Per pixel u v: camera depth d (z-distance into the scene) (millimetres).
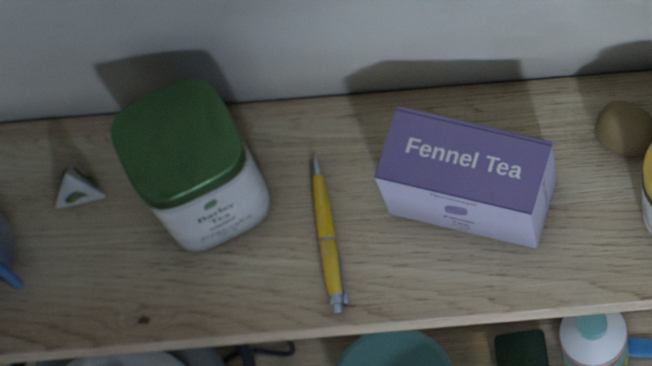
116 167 1411
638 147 1377
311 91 1423
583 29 1360
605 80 1433
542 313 1370
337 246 1385
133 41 1316
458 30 1344
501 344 1967
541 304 1366
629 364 1989
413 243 1385
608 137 1377
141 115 1302
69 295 1373
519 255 1380
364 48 1359
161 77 1377
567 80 1433
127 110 1302
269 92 1419
